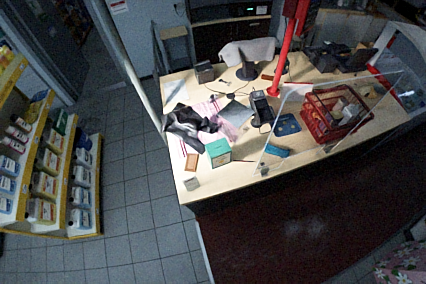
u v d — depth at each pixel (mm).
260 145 992
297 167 914
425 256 825
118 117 2354
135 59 2375
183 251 1489
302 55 1454
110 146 2109
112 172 1922
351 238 1427
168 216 1662
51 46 1953
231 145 999
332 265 1323
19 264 1289
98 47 3595
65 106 2508
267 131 1038
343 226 1500
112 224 1616
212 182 894
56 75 2112
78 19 3624
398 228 1390
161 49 2381
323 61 1239
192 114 1121
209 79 1249
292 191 1736
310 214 1600
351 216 1540
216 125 1040
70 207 1566
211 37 2083
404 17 2626
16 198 785
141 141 2127
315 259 1374
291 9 683
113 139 2163
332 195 1677
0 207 663
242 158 956
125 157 2019
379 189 1649
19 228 933
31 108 1161
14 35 1346
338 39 2815
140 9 1808
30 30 1505
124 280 1336
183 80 1303
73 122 1612
